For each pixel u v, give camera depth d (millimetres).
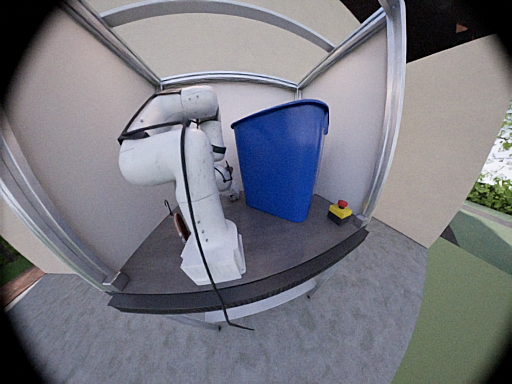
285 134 240
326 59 236
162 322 420
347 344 330
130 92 142
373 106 191
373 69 135
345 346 324
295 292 609
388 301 453
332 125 378
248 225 351
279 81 425
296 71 492
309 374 241
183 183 115
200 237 157
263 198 396
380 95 157
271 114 234
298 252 239
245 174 400
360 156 296
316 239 273
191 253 154
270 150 289
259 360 338
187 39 216
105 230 116
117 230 150
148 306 96
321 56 450
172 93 128
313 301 675
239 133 327
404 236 1019
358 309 509
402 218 1081
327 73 285
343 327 436
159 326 386
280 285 171
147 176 95
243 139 329
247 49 350
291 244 266
